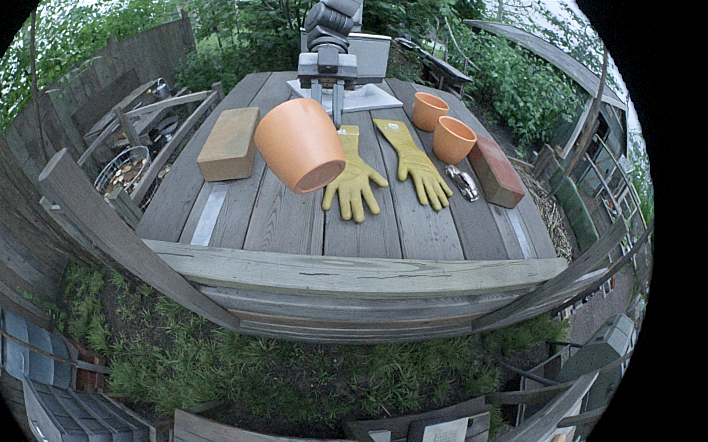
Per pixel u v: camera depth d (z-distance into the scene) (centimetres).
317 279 31.9
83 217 13.2
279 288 32.3
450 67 197.2
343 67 28.2
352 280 31.6
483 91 301.7
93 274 130.6
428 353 100.0
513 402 46.5
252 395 88.0
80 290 116.9
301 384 99.4
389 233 38.9
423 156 48.8
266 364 95.4
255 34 165.2
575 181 220.1
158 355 97.3
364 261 33.3
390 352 102.2
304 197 43.9
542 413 17.1
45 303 75.9
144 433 46.3
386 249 37.1
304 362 106.4
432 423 58.6
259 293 40.0
